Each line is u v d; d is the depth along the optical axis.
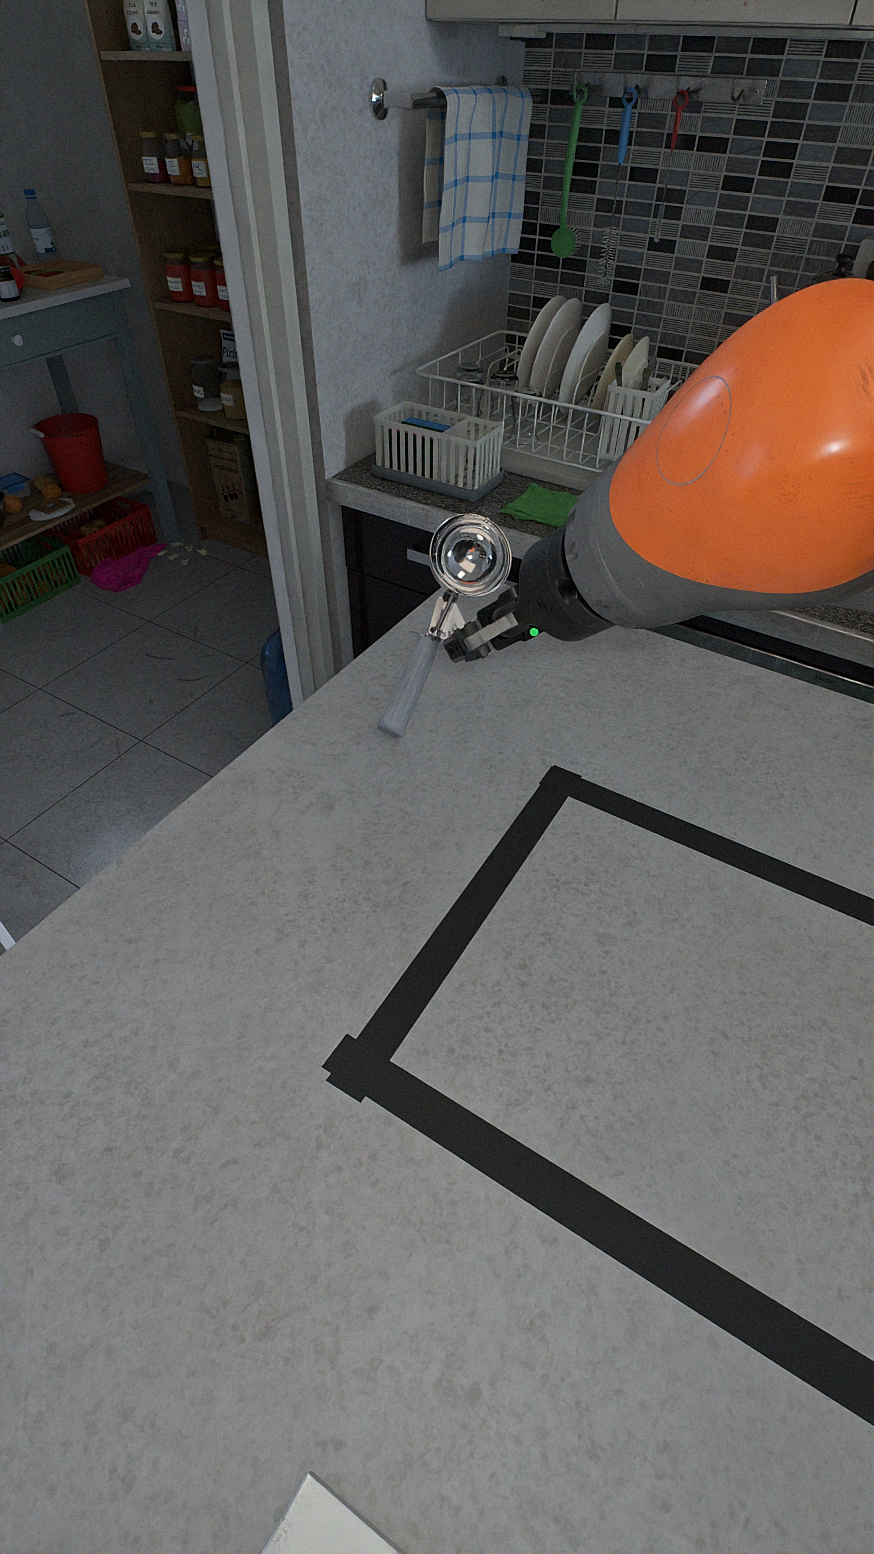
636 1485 0.408
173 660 2.428
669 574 0.394
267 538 1.381
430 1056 0.583
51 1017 0.601
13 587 2.727
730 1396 0.436
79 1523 0.393
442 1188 0.516
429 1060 0.581
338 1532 0.384
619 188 1.354
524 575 0.500
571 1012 0.612
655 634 1.004
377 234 1.172
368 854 0.726
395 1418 0.428
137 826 1.919
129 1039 0.589
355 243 1.140
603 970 0.640
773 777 0.812
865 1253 0.490
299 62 0.933
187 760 2.096
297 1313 0.463
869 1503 0.403
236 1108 0.552
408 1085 0.567
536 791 0.790
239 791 0.784
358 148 1.071
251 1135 0.539
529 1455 0.417
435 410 1.280
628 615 0.445
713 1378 0.443
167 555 2.916
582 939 0.662
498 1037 0.595
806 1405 0.434
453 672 0.936
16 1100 0.553
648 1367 0.446
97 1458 0.412
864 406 0.292
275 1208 0.505
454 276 1.388
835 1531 0.395
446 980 0.631
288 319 1.085
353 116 1.040
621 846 0.739
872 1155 0.535
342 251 1.123
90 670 2.384
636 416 1.196
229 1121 0.546
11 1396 0.430
